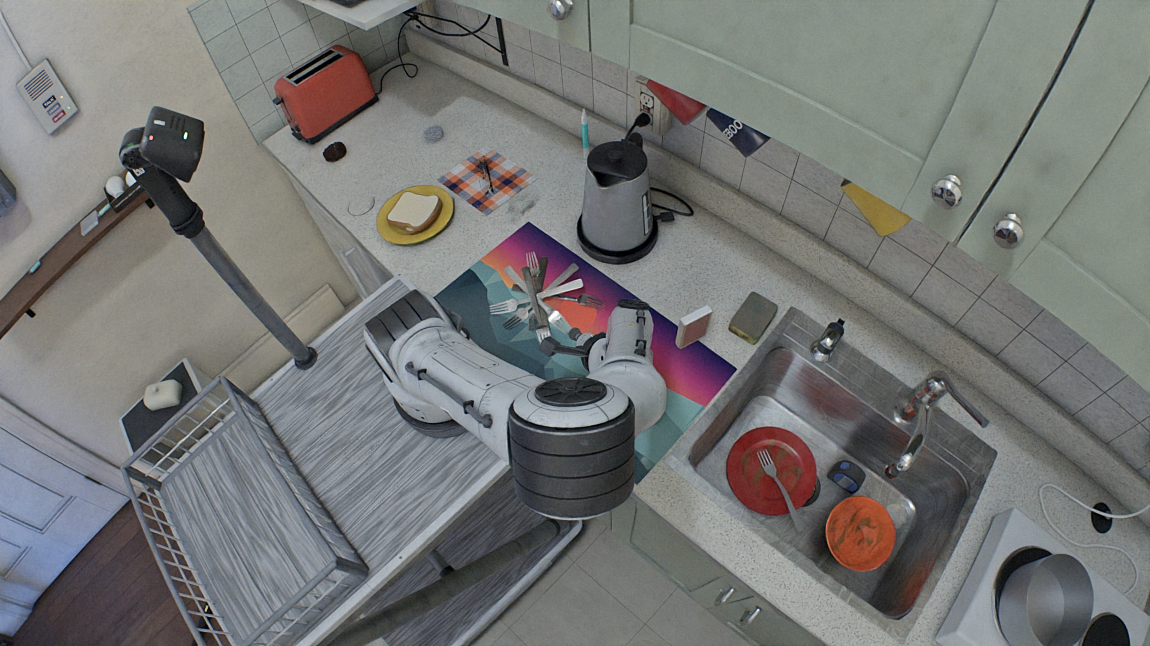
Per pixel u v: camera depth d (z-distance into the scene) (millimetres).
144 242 1350
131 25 983
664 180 1273
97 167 1109
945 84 412
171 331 1585
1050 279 432
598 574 1611
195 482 818
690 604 1540
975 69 374
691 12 568
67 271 1161
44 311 1138
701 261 1149
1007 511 747
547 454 394
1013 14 316
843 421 1022
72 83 928
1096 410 741
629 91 1176
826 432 1085
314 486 832
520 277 1105
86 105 994
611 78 1187
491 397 480
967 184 451
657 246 1177
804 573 783
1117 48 261
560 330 1060
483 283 1138
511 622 1529
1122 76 270
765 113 586
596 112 1310
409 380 619
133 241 1316
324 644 721
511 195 1282
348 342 994
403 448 871
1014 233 412
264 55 1355
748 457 1077
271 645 643
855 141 522
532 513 1596
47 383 1228
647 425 516
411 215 1223
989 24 338
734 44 559
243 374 1939
